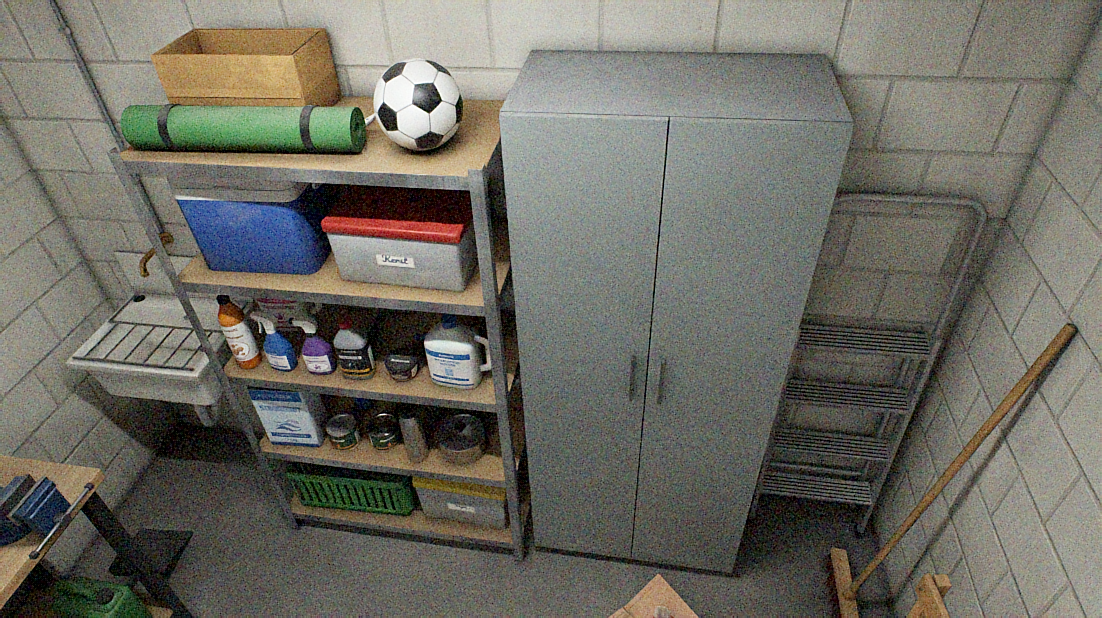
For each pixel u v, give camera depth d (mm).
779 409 2378
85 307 2712
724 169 1506
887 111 1771
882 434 2453
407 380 2196
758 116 1446
